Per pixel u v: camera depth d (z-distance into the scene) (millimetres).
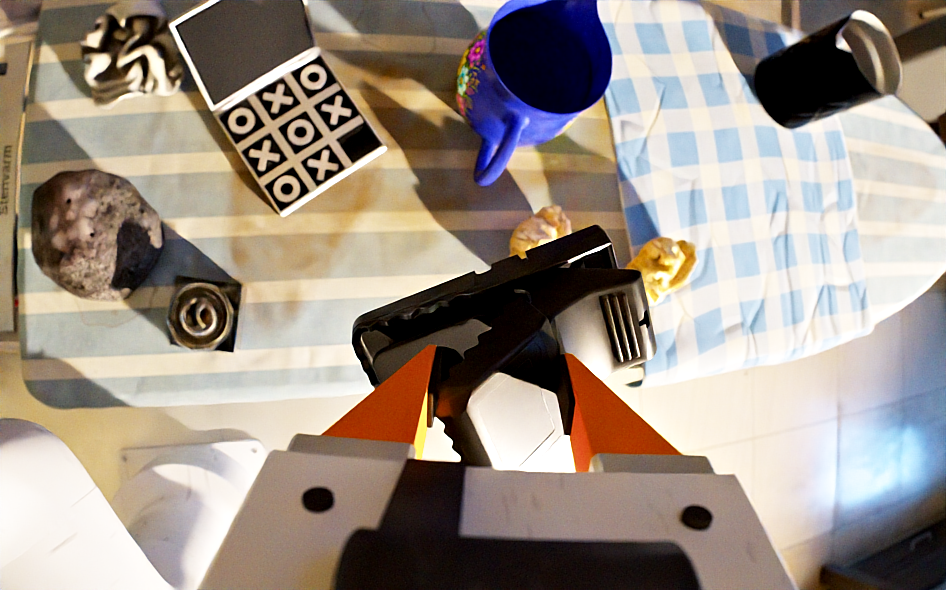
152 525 319
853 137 649
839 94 506
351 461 118
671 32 568
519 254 479
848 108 523
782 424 1715
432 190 489
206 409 468
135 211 372
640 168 548
